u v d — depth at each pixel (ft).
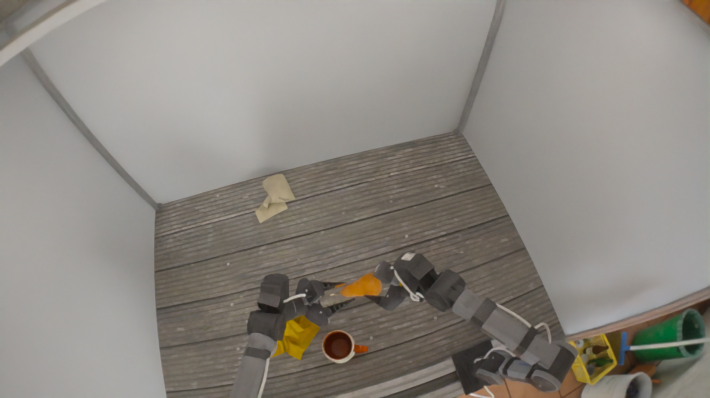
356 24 2.569
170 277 3.322
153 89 2.418
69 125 2.156
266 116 3.203
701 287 1.262
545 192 2.943
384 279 2.327
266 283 2.136
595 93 1.973
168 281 3.295
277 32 2.415
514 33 2.663
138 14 1.792
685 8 0.934
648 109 1.528
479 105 3.748
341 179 4.005
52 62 1.695
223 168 3.666
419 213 3.755
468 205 3.806
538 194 3.067
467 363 2.722
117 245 2.703
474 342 2.976
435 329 3.065
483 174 4.043
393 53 2.966
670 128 1.387
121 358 2.170
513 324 1.699
